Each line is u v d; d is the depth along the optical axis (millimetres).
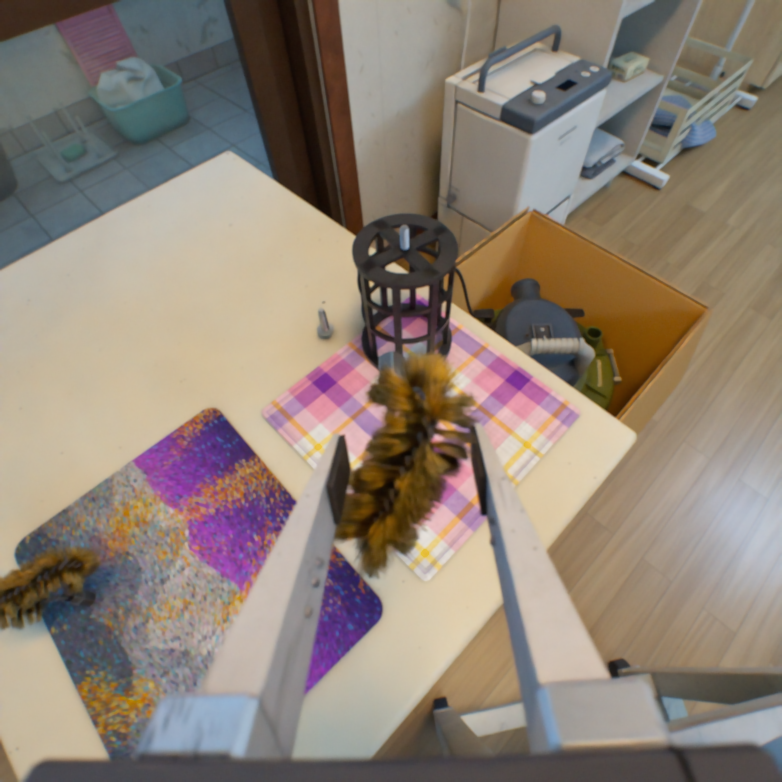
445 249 432
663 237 1545
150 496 464
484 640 934
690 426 1173
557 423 497
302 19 831
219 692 85
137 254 659
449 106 1032
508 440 488
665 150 1649
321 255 645
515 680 895
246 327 581
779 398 1209
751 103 1932
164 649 391
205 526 447
